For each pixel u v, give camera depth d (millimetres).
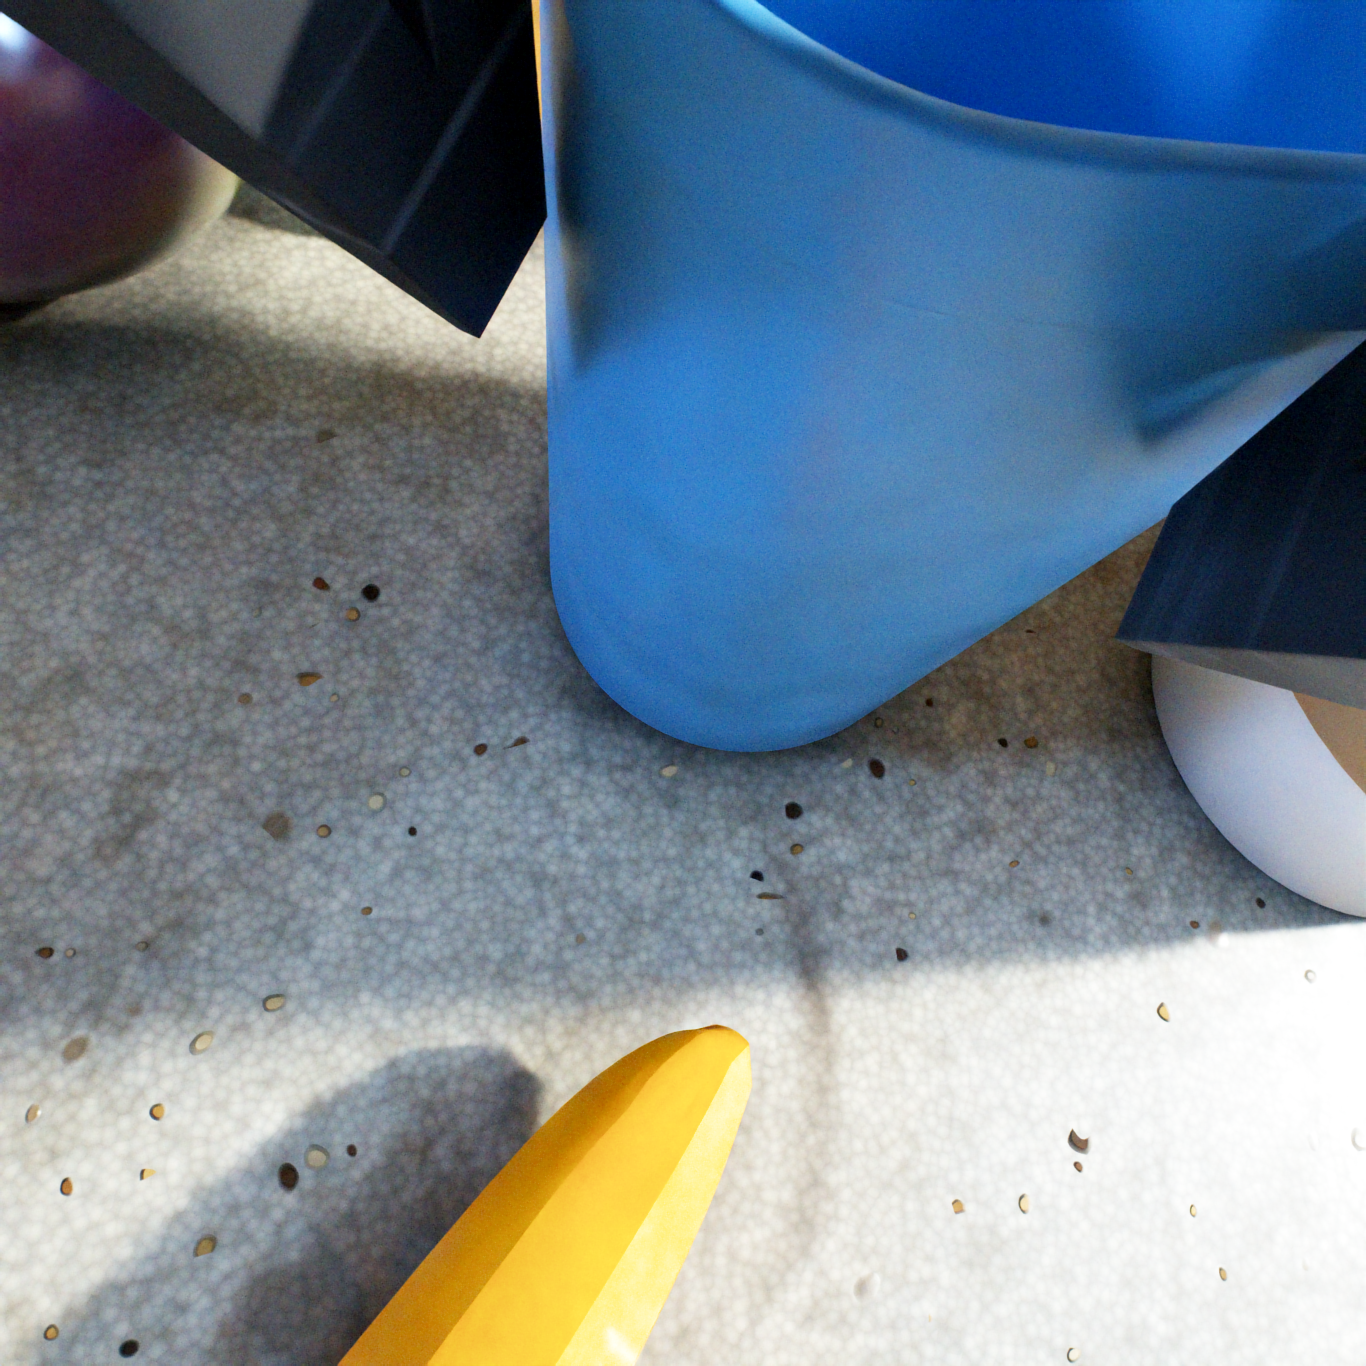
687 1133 96
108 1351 101
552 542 122
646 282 58
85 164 106
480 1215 94
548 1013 120
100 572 129
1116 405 60
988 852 138
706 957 126
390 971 118
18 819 117
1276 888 145
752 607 87
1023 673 150
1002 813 141
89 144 104
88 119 102
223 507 136
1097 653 154
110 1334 101
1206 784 143
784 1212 117
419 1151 112
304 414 143
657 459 73
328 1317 105
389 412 146
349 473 141
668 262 55
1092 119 100
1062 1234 122
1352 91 77
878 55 102
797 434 62
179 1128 109
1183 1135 129
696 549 81
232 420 141
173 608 129
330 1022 115
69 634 126
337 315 150
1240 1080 133
